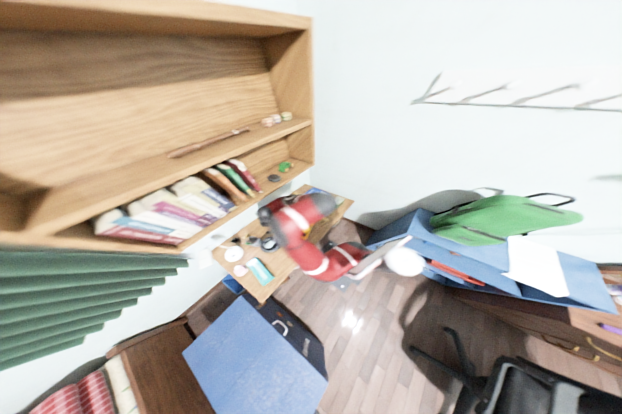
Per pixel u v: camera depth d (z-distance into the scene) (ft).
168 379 2.511
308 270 1.395
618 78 0.965
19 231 0.754
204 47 1.189
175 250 1.564
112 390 2.205
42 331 1.424
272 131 1.672
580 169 1.424
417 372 2.966
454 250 2.317
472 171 1.943
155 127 1.263
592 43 0.938
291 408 2.119
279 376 2.344
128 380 2.272
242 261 2.746
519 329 3.153
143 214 1.193
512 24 1.017
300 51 1.349
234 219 2.952
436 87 1.434
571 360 2.958
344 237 5.319
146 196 1.281
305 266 1.331
